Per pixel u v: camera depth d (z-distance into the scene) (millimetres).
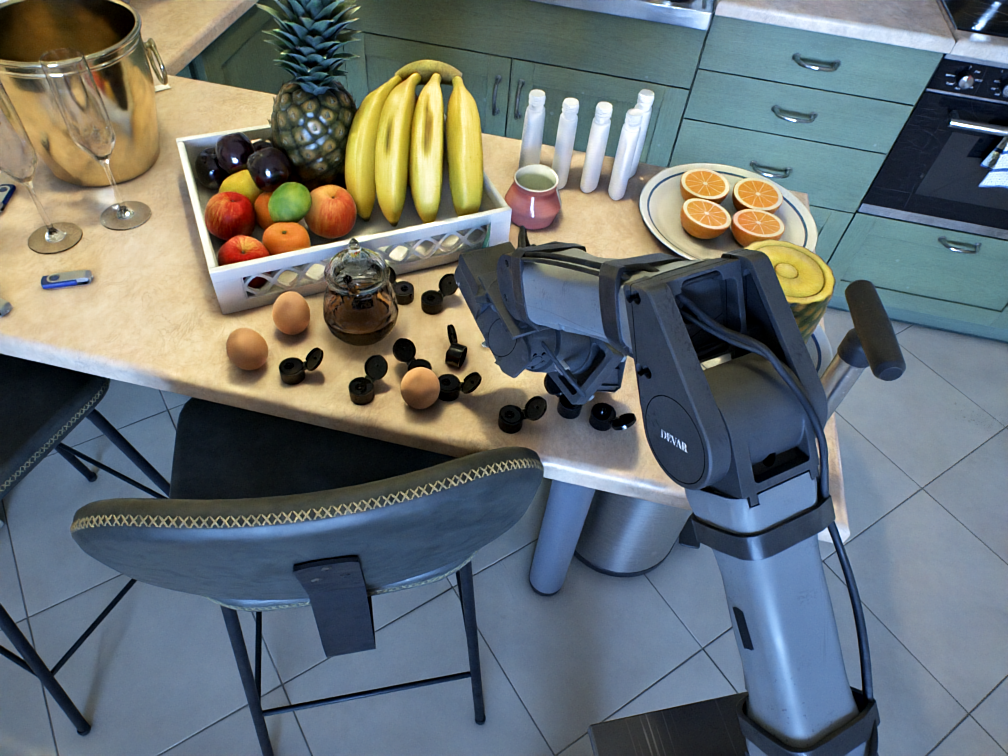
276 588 731
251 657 1468
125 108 949
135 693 1408
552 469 776
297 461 995
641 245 1024
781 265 809
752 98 1801
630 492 776
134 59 935
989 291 2075
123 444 1191
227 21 1428
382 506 598
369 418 790
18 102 897
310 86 904
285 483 973
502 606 1578
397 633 1522
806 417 397
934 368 2163
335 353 847
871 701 430
